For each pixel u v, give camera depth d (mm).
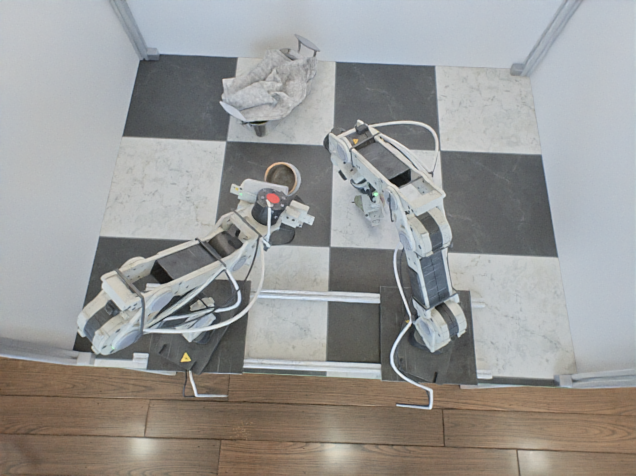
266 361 1030
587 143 1049
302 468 1646
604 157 985
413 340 994
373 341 1069
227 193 1205
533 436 1695
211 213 1183
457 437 1690
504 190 1218
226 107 1138
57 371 1757
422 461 1660
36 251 900
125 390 1735
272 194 848
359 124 934
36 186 891
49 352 923
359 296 1091
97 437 1675
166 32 1289
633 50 910
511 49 1294
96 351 675
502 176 1234
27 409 1707
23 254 861
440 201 736
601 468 1660
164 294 671
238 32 1277
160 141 1260
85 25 1048
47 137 920
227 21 1241
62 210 985
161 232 1162
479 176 1233
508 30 1229
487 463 1660
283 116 1165
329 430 1693
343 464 1653
